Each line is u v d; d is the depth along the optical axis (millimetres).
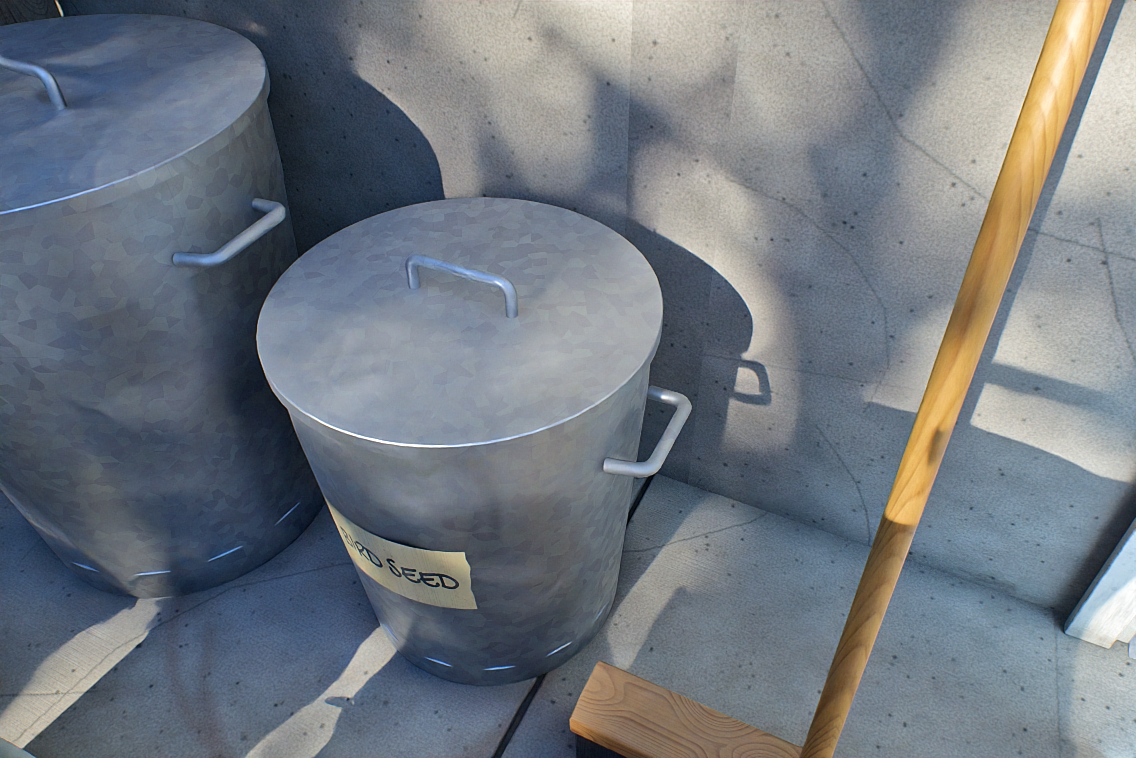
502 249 892
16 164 757
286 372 755
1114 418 874
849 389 1002
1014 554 1043
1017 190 525
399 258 884
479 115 998
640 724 871
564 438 732
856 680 736
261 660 1040
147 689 1015
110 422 880
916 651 1032
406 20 963
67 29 1003
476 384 738
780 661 1026
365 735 968
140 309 816
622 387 737
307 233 1272
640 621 1070
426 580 845
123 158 761
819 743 778
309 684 1016
